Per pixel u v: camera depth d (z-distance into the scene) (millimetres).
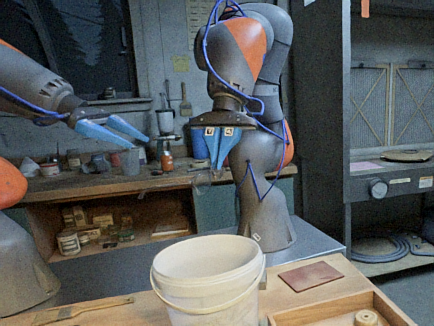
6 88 643
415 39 2775
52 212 2172
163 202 2643
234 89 800
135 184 1964
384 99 2795
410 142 3004
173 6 2348
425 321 2257
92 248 2159
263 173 1330
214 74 768
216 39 808
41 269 1064
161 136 2278
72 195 1851
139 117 2456
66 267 1253
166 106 2505
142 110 2441
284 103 2820
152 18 2320
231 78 807
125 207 2549
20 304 1002
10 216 1794
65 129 2294
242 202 1367
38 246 1899
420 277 2773
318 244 1431
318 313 829
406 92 2855
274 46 1179
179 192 2668
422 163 2538
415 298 2501
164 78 2451
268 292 965
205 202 2168
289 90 2808
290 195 2367
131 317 858
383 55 2709
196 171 2183
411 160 2553
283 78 2766
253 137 1279
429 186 2479
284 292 964
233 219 2263
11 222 1043
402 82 2822
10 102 654
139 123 2466
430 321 2256
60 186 1896
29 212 1853
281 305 907
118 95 2446
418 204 3608
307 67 2495
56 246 2158
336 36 2030
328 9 2077
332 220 3272
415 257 2772
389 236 3091
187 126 2594
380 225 3412
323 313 835
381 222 3492
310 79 2474
